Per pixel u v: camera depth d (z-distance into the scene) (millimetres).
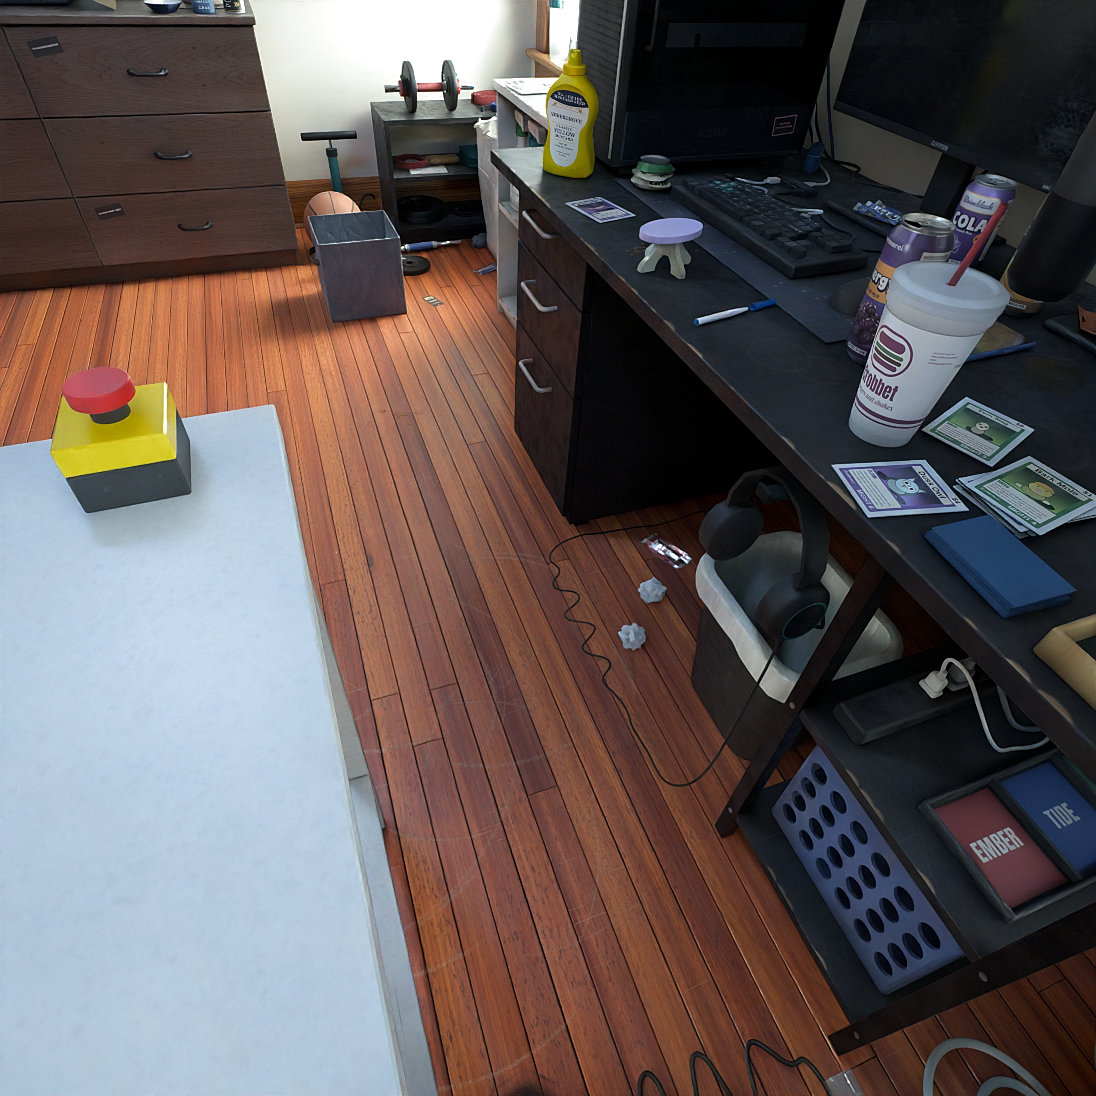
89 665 373
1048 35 884
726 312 856
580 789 1181
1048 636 482
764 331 842
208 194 2364
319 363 2154
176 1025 260
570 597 1497
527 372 1525
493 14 2677
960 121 1019
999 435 692
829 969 912
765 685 1011
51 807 316
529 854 1098
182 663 376
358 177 2904
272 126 2293
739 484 836
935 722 829
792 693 843
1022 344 831
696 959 1001
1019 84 930
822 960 920
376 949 288
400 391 2058
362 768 943
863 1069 916
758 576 1230
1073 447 690
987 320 566
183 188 2326
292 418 1931
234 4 2078
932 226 694
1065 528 599
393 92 2549
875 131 1331
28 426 1847
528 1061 906
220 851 306
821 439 679
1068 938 547
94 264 2390
